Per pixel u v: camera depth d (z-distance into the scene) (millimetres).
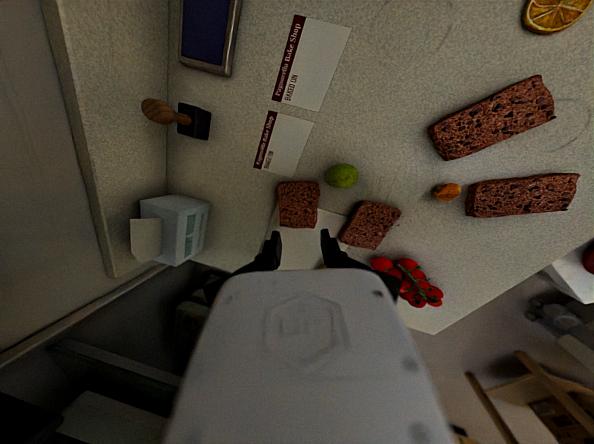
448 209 254
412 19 176
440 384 1954
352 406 57
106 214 247
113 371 435
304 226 288
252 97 231
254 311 89
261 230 328
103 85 184
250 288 102
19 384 248
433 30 177
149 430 255
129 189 260
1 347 229
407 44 184
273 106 232
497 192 221
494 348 1558
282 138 248
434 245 283
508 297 1296
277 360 70
